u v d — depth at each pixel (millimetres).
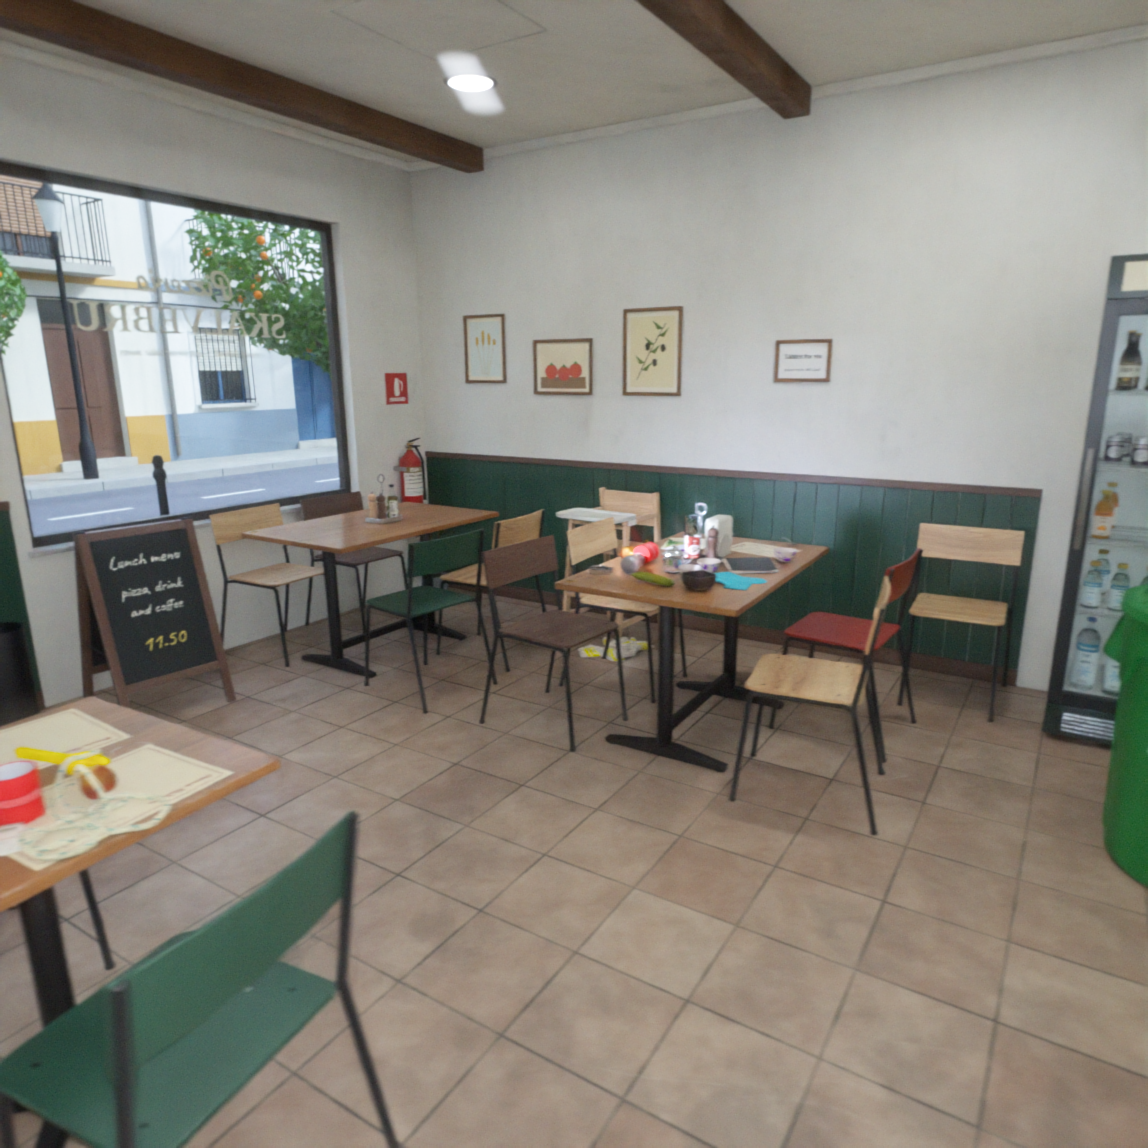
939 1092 1772
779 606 4627
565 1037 1923
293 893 1271
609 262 4751
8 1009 2016
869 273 4016
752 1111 1728
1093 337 3584
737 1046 1895
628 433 4923
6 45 3346
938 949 2210
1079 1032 1930
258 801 2992
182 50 3356
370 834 2775
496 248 5148
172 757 1715
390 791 3059
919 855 2639
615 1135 1675
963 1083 1794
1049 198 3563
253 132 4386
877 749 3145
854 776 3156
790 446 4409
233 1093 1257
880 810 2911
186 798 1550
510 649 4626
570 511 4716
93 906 2107
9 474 3597
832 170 4007
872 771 3195
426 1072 1829
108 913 2374
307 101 3890
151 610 3673
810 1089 1781
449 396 5607
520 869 2575
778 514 4515
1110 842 2610
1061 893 2444
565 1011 2001
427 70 3704
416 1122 1706
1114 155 3413
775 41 3397
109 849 1408
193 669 3777
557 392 5110
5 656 3433
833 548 4391
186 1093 1253
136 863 2616
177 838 2756
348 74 3749
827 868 2572
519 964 2161
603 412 4985
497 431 5450
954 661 4177
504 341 5251
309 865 1293
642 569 3337
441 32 3292
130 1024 1035
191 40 3359
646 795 3022
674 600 2884
